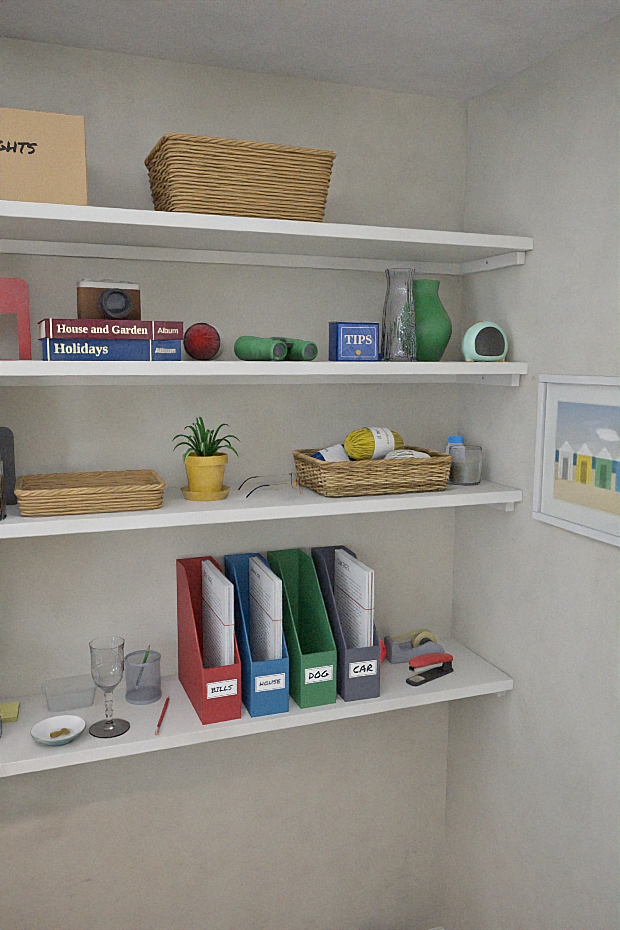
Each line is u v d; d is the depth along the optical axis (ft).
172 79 5.486
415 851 7.140
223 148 4.794
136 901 6.234
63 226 4.681
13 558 5.545
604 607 5.039
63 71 5.234
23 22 4.856
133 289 5.116
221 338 5.421
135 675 5.978
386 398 6.413
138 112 5.436
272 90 5.743
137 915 6.253
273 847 6.609
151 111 5.465
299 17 4.764
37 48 5.160
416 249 5.601
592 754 5.212
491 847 6.466
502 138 5.888
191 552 6.003
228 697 5.303
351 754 6.757
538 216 5.515
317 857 6.777
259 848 6.563
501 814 6.301
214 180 4.824
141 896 6.243
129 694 5.575
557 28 4.904
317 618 5.871
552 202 5.362
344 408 6.292
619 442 4.818
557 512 5.423
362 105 6.001
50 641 5.716
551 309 5.422
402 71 5.656
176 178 4.742
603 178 4.880
